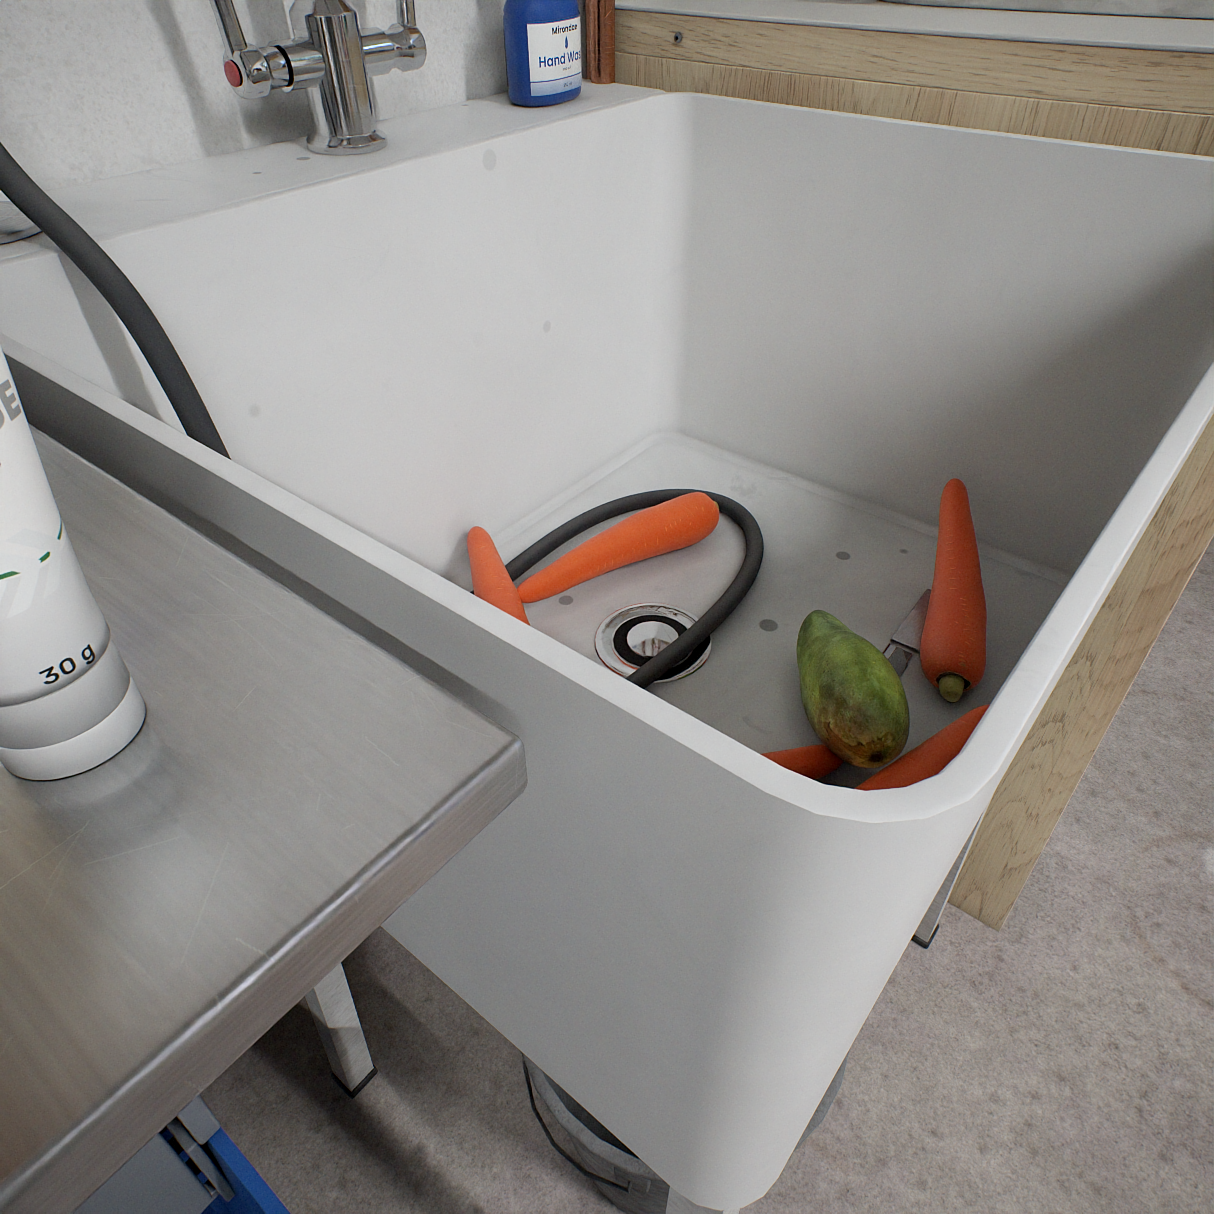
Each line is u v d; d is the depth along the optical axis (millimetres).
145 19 533
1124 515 254
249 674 206
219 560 240
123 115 544
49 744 176
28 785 181
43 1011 146
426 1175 881
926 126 638
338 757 186
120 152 550
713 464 874
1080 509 693
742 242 770
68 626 168
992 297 662
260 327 532
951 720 607
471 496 730
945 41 639
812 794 178
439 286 627
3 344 351
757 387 828
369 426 622
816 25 687
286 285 536
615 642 671
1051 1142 902
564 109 694
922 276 687
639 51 790
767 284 773
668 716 194
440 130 641
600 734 211
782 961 223
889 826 175
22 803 178
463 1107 928
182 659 210
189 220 479
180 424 515
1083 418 661
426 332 632
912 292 697
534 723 231
